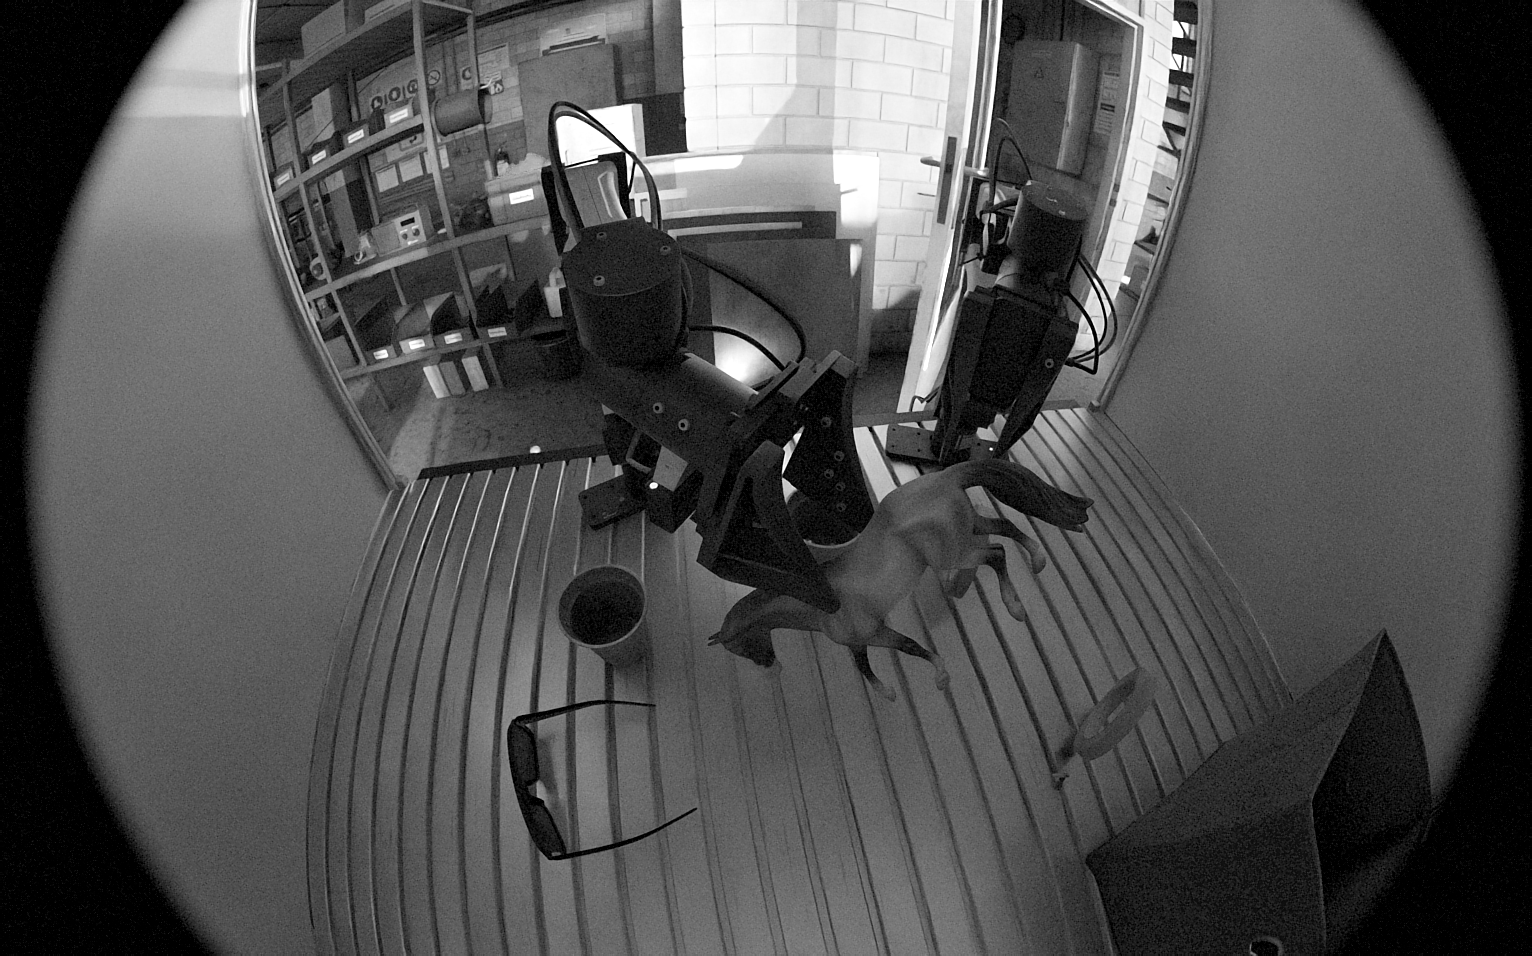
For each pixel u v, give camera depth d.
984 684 0.440
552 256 3.553
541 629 0.487
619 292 0.189
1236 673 0.380
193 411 0.207
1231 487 0.494
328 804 0.261
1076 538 0.570
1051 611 0.501
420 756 0.341
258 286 0.295
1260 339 0.403
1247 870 0.095
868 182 1.619
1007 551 0.559
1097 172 1.896
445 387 1.999
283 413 0.369
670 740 0.396
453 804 0.312
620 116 1.358
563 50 3.080
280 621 0.320
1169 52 1.054
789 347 1.882
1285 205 0.282
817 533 0.577
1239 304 0.428
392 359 1.787
